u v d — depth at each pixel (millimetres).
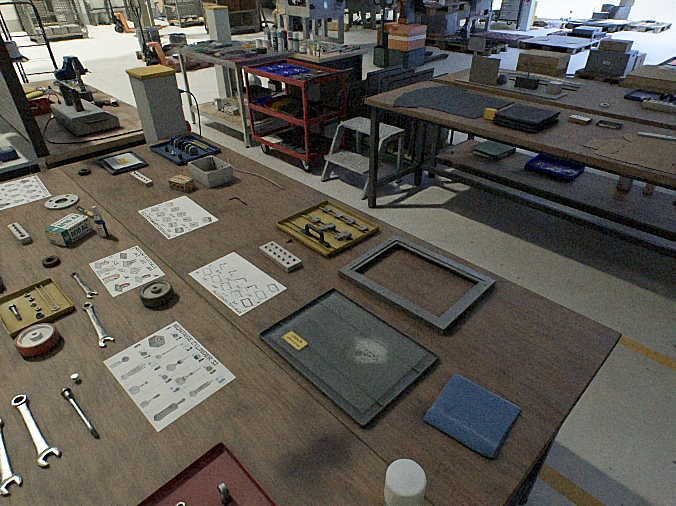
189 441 952
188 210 1814
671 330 2466
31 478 888
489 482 872
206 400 1039
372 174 3508
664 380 2180
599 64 7004
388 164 4445
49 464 912
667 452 1868
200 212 1799
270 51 4781
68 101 2740
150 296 1314
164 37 11529
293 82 3804
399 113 3078
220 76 5786
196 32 12221
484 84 3448
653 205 3203
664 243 3198
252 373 1105
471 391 1044
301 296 1351
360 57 4959
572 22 12054
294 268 1466
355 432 966
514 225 3429
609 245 3183
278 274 1446
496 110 2717
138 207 1841
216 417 1001
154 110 2451
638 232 3326
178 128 2590
